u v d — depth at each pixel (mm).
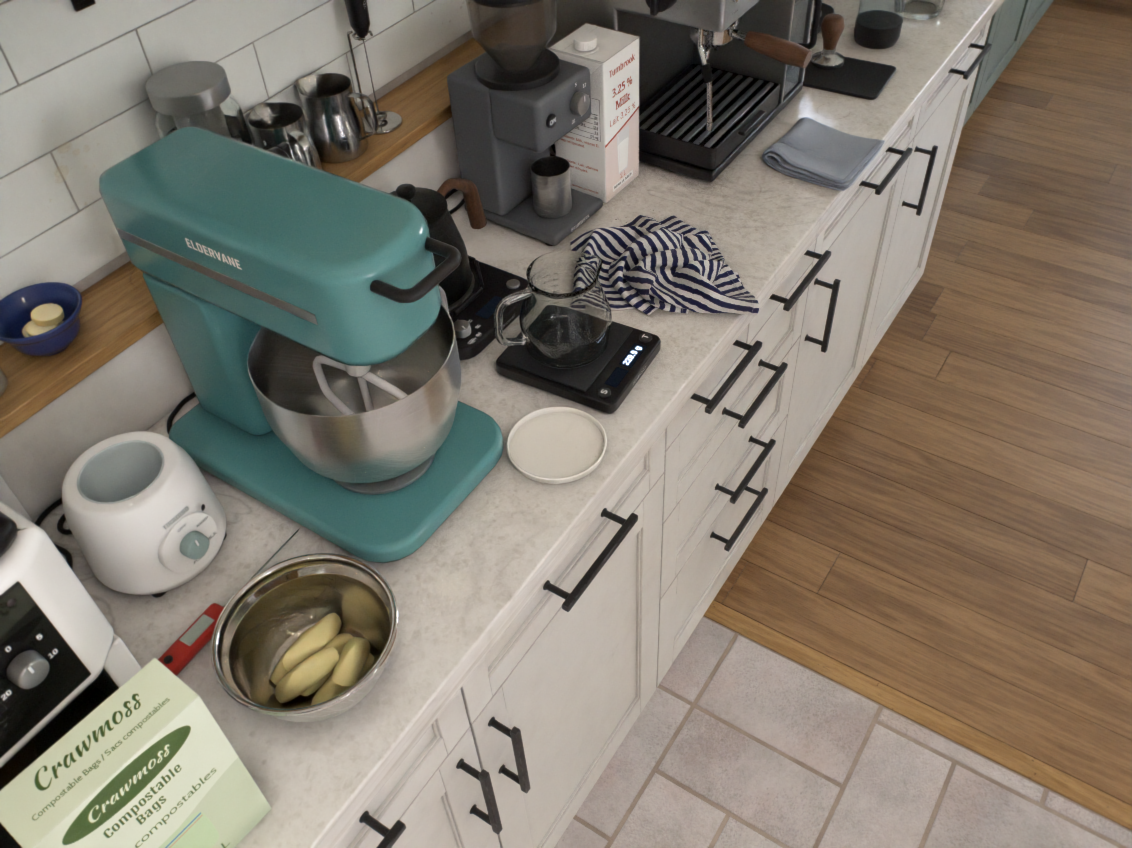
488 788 1107
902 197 2023
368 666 933
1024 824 1694
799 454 2108
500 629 990
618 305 1305
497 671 1112
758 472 1844
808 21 1592
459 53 1551
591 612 1342
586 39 1336
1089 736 1799
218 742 745
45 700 733
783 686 1901
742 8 1348
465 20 1556
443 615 977
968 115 3121
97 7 1041
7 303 1071
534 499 1077
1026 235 2885
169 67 1125
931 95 1935
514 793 1325
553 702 1347
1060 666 1901
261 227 852
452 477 1061
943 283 2747
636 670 1653
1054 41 3742
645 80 1547
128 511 931
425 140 1425
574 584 1221
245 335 1028
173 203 890
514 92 1271
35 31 996
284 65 1282
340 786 858
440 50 1535
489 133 1333
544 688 1294
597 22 1423
